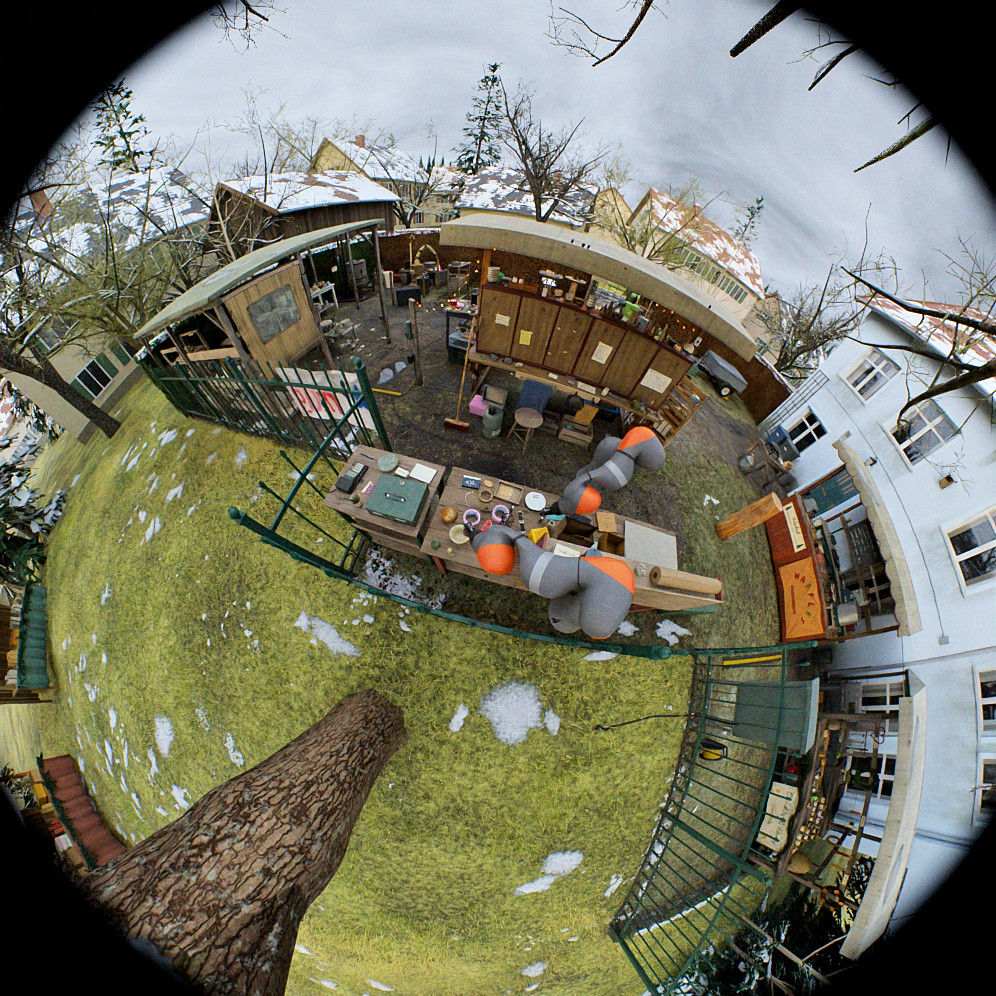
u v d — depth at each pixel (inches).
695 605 45.31
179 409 77.85
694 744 57.90
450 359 136.90
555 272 200.48
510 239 40.82
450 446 107.00
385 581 76.39
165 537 54.29
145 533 48.86
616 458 38.81
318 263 132.58
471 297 122.04
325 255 132.78
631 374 85.41
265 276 39.61
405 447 103.00
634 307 136.46
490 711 62.40
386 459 56.77
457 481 60.37
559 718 63.54
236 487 77.15
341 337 130.02
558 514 46.76
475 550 32.84
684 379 80.71
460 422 108.74
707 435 158.44
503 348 89.48
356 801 19.78
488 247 43.25
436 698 61.89
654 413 94.94
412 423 110.08
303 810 10.73
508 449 111.44
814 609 67.17
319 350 129.34
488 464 105.67
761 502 84.26
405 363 132.67
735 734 42.61
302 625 62.58
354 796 20.19
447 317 124.70
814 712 22.56
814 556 77.28
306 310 108.52
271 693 46.48
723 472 139.91
